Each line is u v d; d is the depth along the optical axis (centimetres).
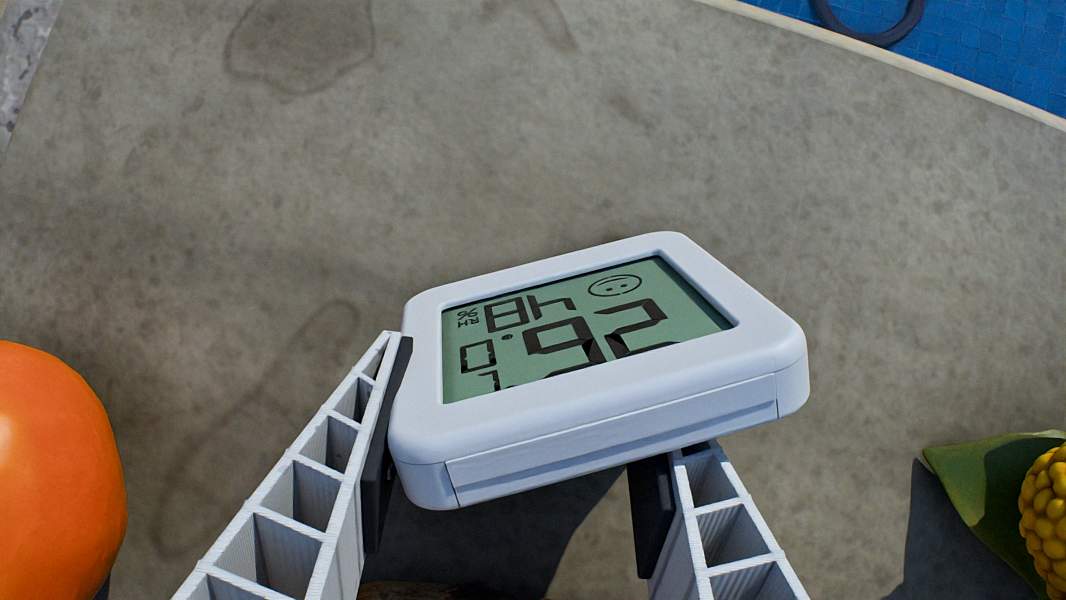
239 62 15.7
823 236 15.9
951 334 15.8
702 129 15.9
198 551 14.9
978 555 15.5
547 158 15.8
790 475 15.5
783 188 15.9
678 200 15.8
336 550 8.0
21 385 11.2
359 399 10.9
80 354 15.1
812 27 17.0
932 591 15.4
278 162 15.6
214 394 15.2
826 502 15.4
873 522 15.4
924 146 16.1
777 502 15.4
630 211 15.8
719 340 9.9
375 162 15.6
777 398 9.5
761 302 10.7
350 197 15.6
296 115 15.7
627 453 9.5
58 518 10.9
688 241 14.0
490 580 15.1
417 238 15.5
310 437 9.4
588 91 15.9
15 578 10.2
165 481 15.0
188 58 15.7
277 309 15.3
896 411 15.6
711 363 9.4
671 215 15.8
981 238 16.0
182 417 15.1
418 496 9.5
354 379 10.6
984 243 16.0
